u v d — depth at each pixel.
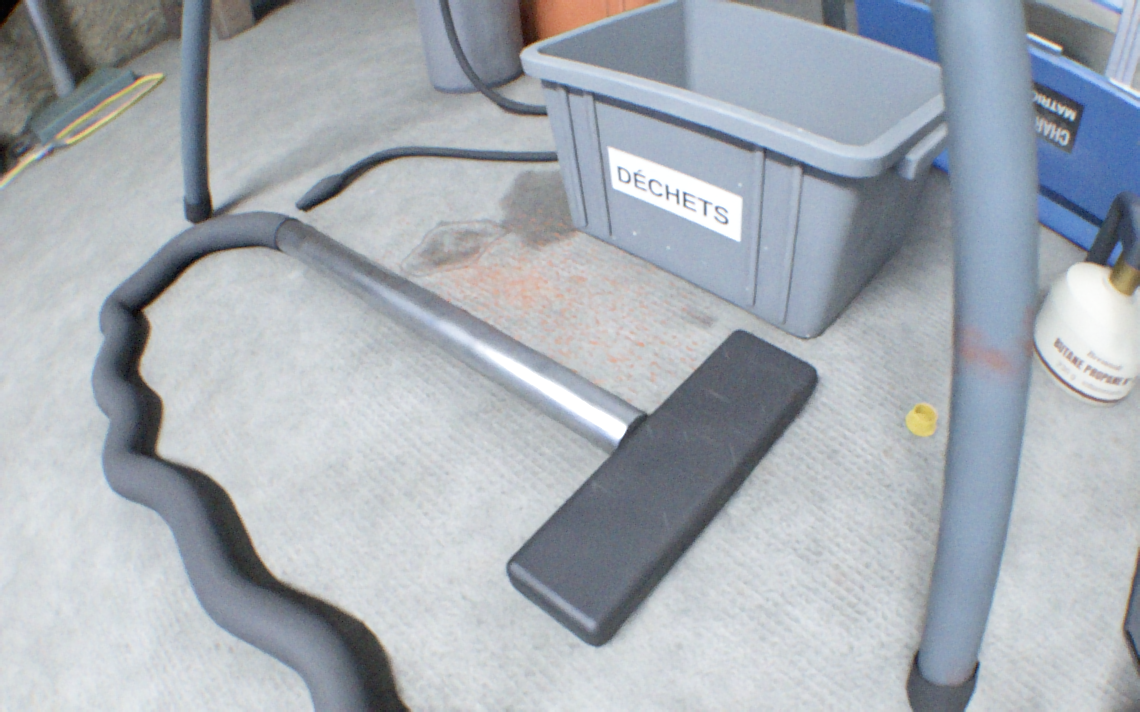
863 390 0.471
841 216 0.390
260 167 0.736
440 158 0.690
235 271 0.598
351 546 0.412
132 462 0.413
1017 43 0.144
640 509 0.386
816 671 0.357
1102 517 0.400
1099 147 0.451
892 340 0.499
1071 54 1.044
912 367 0.483
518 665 0.366
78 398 0.512
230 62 1.109
